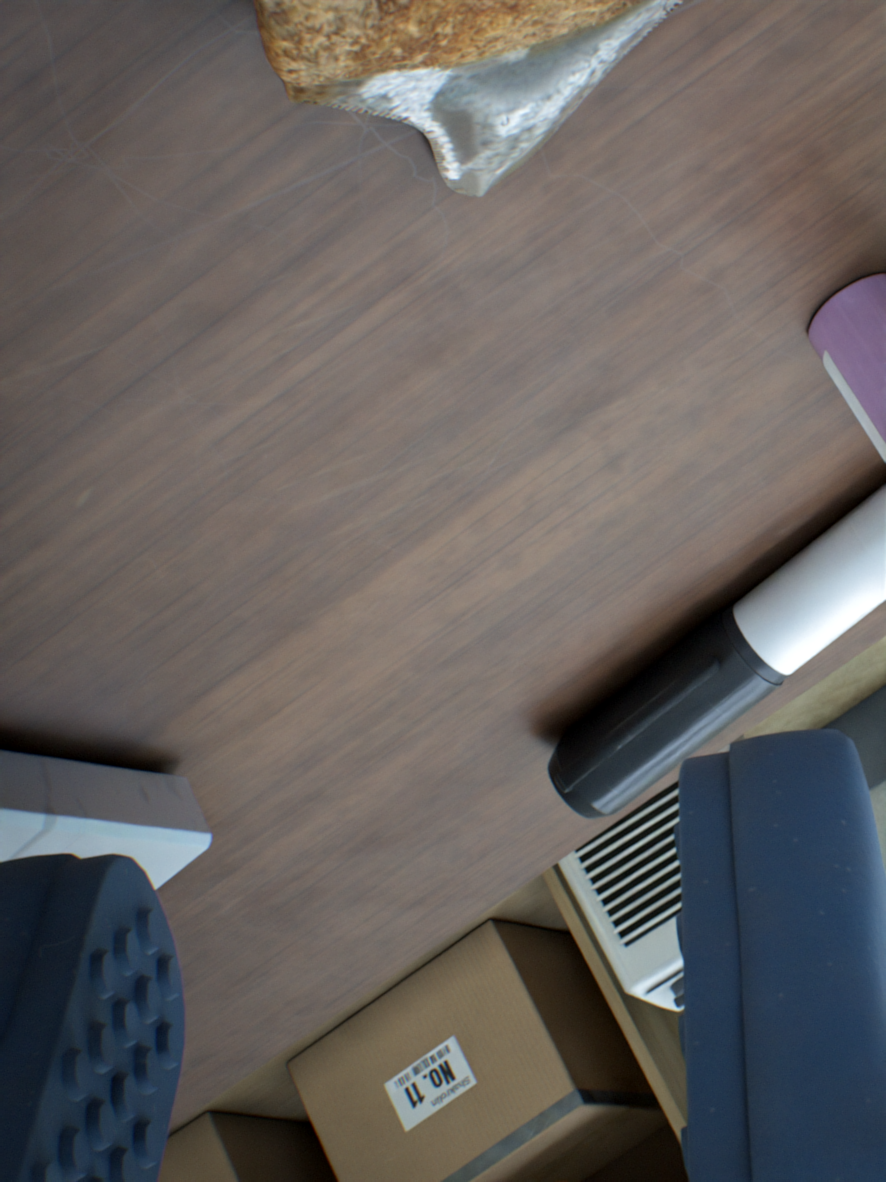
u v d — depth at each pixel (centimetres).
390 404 33.3
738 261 34.9
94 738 36.8
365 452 34.0
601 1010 271.2
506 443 35.8
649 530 40.5
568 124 30.1
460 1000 259.2
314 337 31.1
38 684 34.7
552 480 37.4
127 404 30.3
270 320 30.3
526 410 35.3
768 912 13.4
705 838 14.1
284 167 28.0
